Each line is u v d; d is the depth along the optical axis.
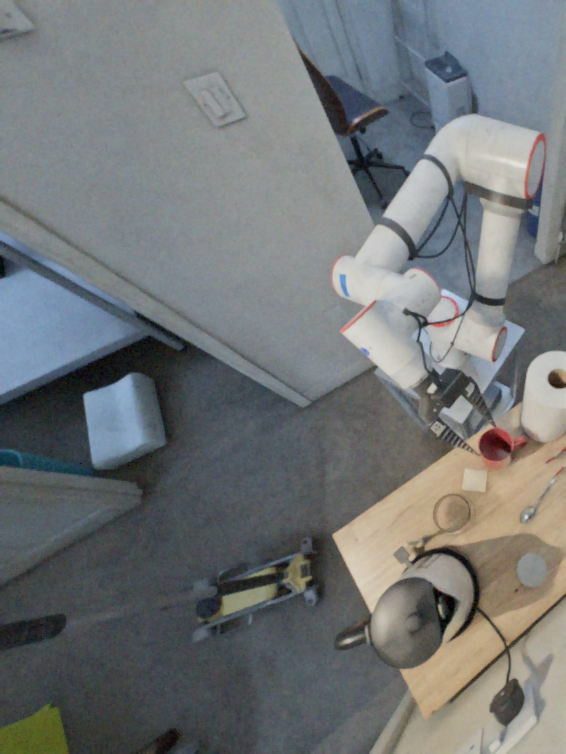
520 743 0.357
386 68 2.691
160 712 1.267
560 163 1.580
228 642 1.355
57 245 0.773
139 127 0.726
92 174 0.736
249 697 1.287
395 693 1.296
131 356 1.869
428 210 0.606
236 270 1.065
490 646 0.611
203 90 0.737
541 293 2.072
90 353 1.616
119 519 1.534
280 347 1.395
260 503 1.567
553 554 0.673
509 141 0.586
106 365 1.845
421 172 0.594
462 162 0.630
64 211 0.751
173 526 1.524
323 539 1.509
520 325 1.977
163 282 0.969
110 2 0.599
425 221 0.609
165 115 0.736
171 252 0.927
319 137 0.935
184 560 1.470
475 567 0.662
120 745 1.229
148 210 0.834
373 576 0.654
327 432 1.706
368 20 2.419
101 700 1.279
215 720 1.259
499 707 0.395
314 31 2.301
